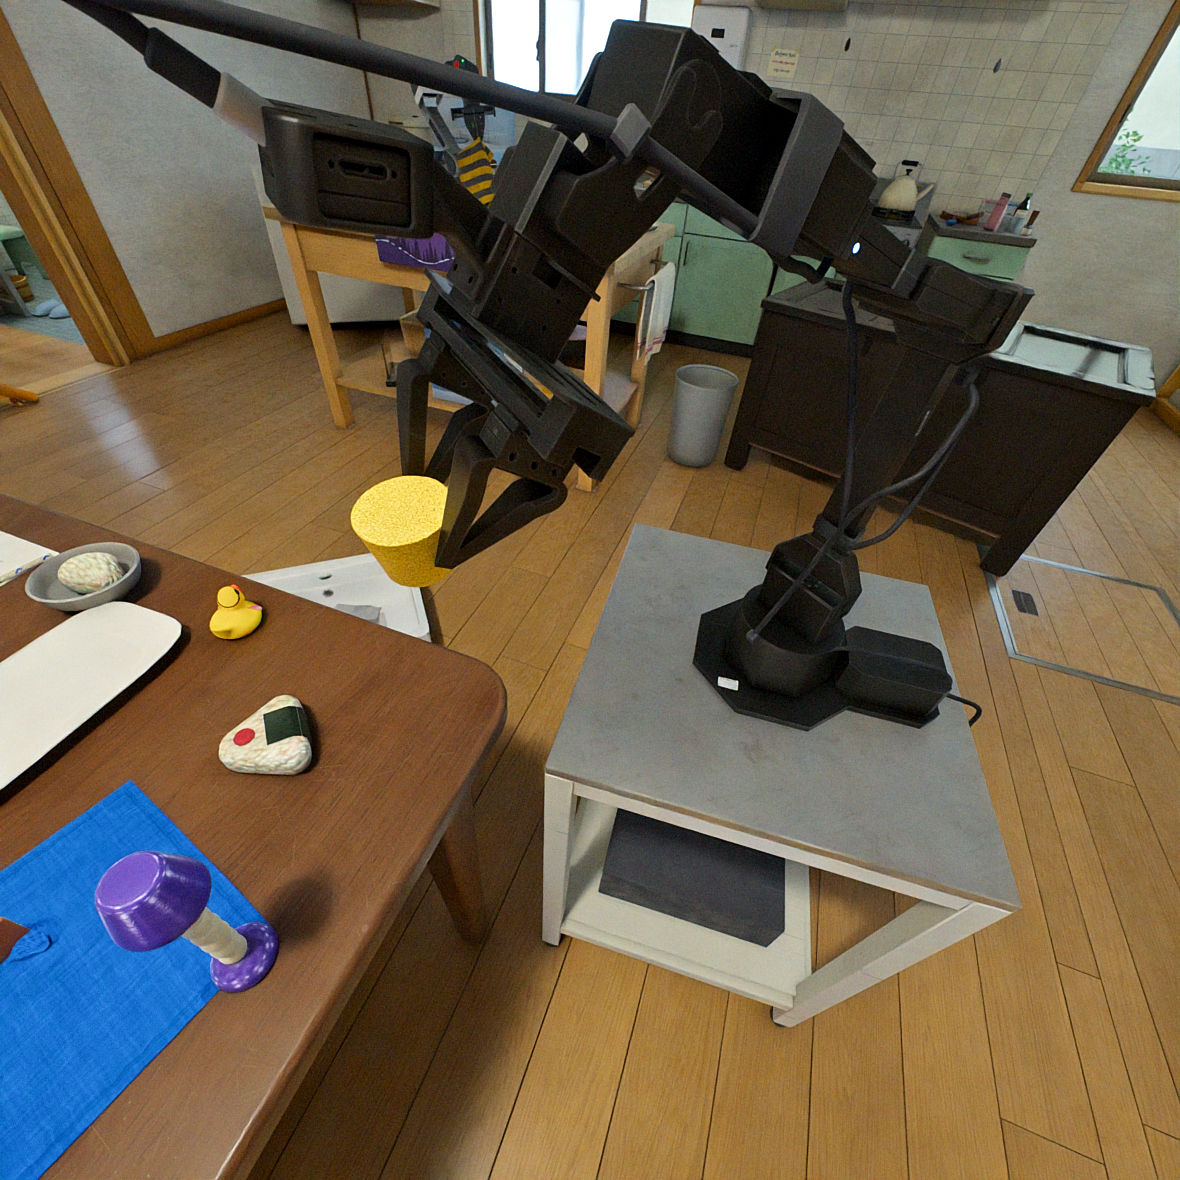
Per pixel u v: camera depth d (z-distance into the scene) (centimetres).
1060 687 160.9
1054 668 166.2
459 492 22.9
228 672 56.1
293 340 326.7
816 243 24.1
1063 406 163.2
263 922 39.8
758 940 91.6
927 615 78.3
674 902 90.7
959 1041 97.1
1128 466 273.2
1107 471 267.5
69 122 240.3
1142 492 253.9
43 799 45.4
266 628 60.8
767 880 91.6
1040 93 273.9
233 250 324.3
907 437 47.8
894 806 56.2
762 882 91.3
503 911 107.7
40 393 256.0
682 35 17.8
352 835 44.9
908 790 57.6
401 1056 90.8
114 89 251.5
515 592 176.0
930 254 286.2
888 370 186.9
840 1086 91.5
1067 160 285.3
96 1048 34.2
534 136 19.5
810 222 23.0
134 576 61.5
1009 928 111.4
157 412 249.7
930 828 54.7
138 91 260.1
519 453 22.1
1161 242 291.9
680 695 64.9
